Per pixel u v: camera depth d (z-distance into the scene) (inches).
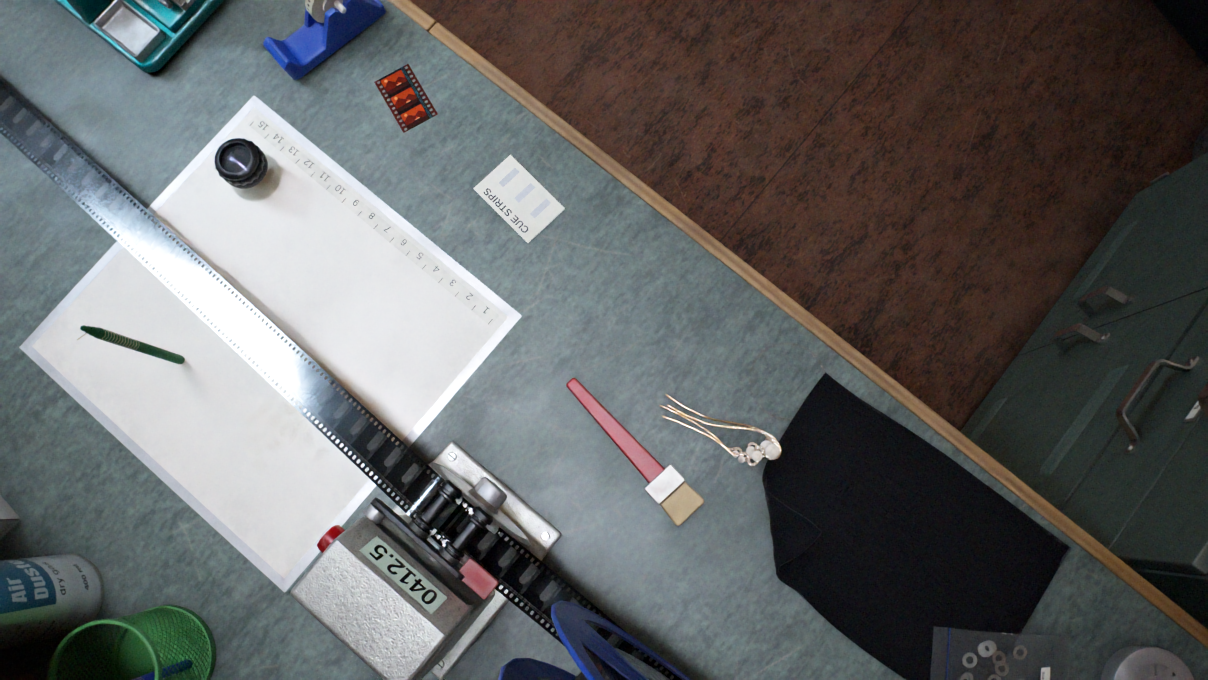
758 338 30.39
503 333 30.43
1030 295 66.91
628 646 25.02
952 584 28.94
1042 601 28.87
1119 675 27.52
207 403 30.04
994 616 28.75
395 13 32.49
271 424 29.92
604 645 18.74
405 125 31.68
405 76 32.02
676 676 24.83
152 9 31.27
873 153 68.87
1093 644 28.63
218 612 28.85
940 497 29.42
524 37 70.57
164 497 29.49
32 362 30.28
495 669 28.54
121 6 31.60
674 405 30.00
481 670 28.54
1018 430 52.32
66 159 30.07
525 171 31.38
